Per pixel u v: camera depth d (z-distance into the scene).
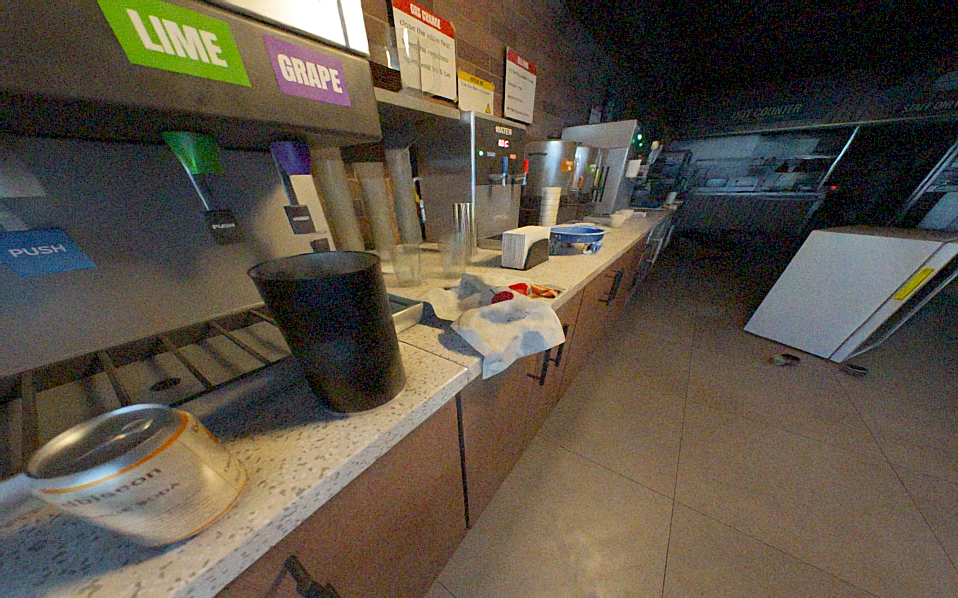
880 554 0.777
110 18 0.189
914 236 1.323
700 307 2.299
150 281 0.386
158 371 0.367
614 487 0.958
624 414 1.257
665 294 2.573
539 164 1.276
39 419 0.293
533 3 1.307
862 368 1.477
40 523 0.206
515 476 1.000
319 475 0.237
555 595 0.710
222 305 0.459
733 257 3.753
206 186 0.348
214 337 0.448
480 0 1.079
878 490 0.935
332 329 0.232
